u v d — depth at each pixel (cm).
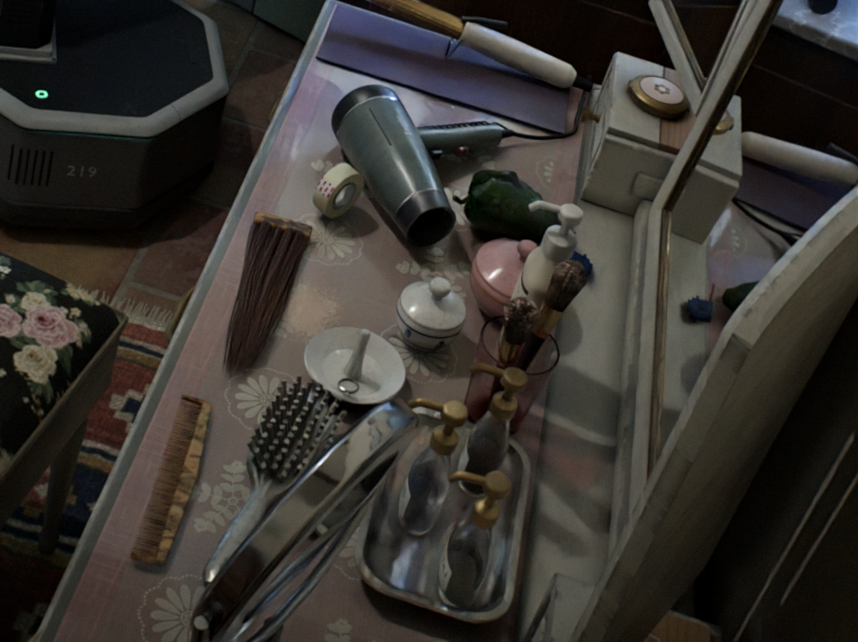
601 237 171.3
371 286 154.8
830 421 115.8
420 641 122.6
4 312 179.8
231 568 89.1
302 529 88.6
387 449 93.0
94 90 254.1
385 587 122.9
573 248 141.5
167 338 151.0
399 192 158.9
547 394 148.9
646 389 143.0
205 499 128.3
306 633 120.5
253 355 140.6
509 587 126.0
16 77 251.6
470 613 123.0
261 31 329.5
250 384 139.9
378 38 191.1
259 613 100.0
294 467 130.8
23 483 177.1
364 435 91.9
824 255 82.7
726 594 128.3
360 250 158.9
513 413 131.8
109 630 116.4
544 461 141.7
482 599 126.1
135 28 271.6
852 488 107.0
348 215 163.0
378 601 124.6
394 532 129.3
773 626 114.5
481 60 193.1
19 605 203.5
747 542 126.9
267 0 328.1
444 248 162.7
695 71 171.2
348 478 89.9
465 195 171.0
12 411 169.9
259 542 88.6
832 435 114.4
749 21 154.1
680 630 117.6
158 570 121.7
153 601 119.3
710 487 95.0
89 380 186.4
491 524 121.6
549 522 136.0
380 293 154.4
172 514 125.1
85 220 259.4
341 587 124.8
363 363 144.3
